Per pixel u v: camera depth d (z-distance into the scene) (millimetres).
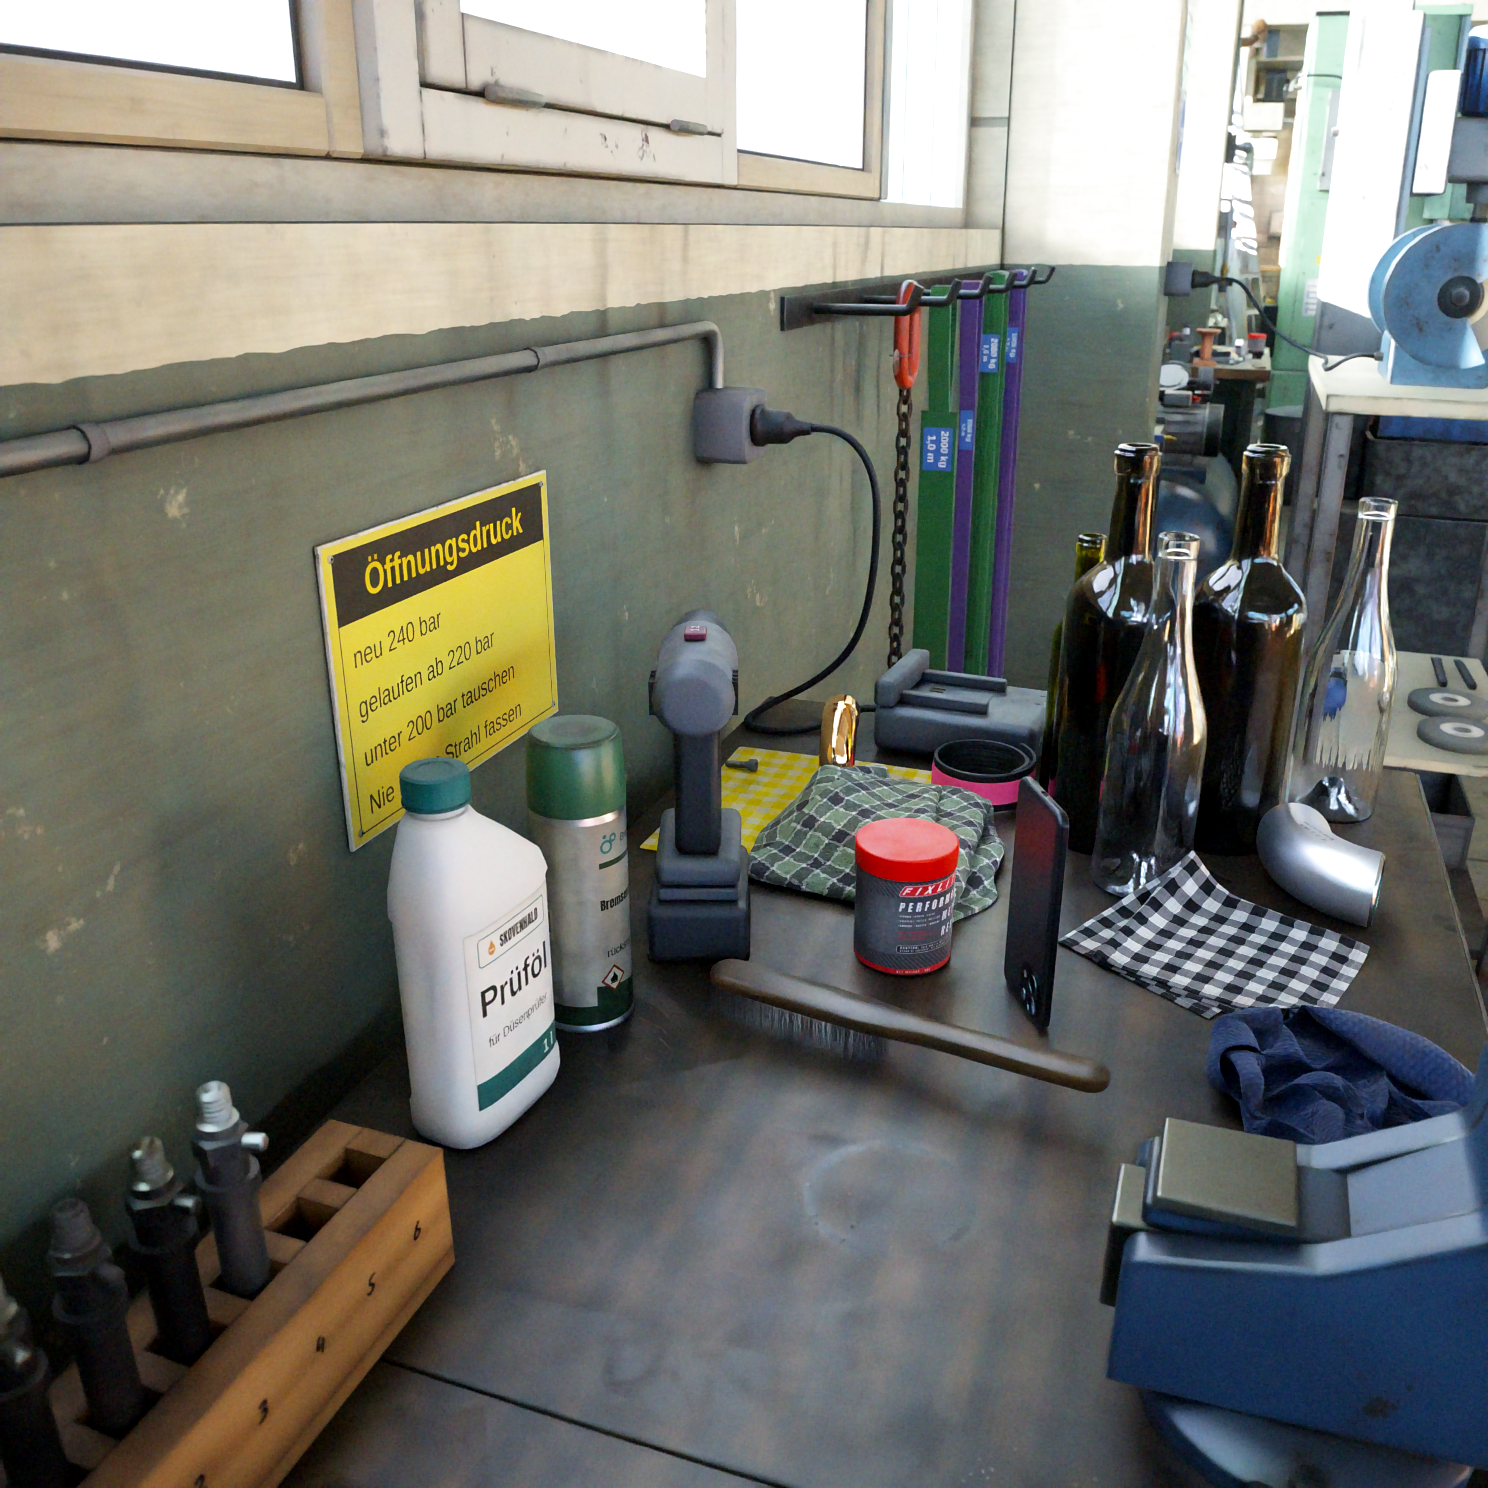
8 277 591
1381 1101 802
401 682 925
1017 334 2721
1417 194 3849
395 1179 652
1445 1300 526
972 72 2787
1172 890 1053
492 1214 737
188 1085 773
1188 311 6480
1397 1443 556
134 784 705
